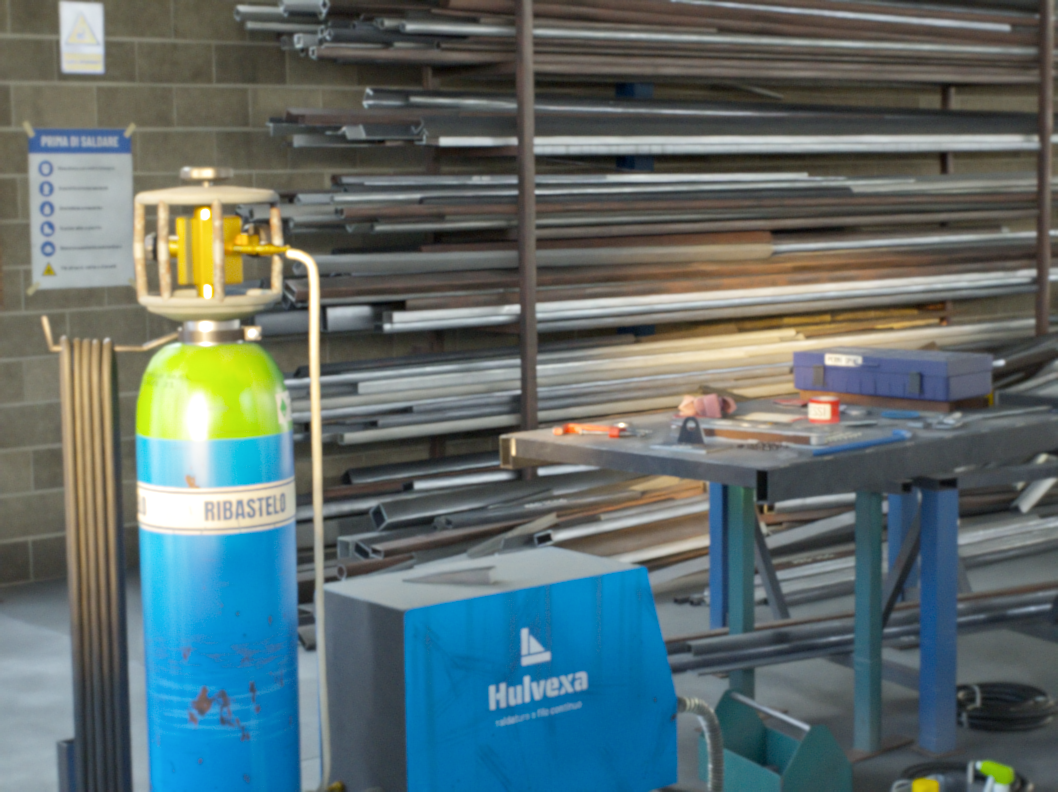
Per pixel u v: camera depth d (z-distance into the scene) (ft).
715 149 33.796
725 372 34.628
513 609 10.766
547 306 32.353
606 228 32.421
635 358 33.855
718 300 34.261
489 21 30.870
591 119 32.370
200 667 9.763
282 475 9.881
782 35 35.139
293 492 10.028
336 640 10.826
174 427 9.663
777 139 35.045
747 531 21.716
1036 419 22.122
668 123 33.347
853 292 36.353
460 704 10.590
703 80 36.616
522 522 28.502
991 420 22.083
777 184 36.106
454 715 10.570
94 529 9.899
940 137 37.705
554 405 32.290
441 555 28.390
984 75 38.013
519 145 31.220
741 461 19.330
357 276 30.274
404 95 31.148
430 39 30.723
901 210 37.165
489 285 31.198
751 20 34.367
